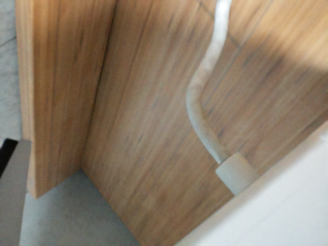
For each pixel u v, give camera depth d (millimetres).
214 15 263
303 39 223
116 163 508
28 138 442
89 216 630
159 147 406
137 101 392
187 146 367
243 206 181
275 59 244
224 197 365
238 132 305
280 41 235
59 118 433
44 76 349
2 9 291
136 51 350
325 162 192
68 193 635
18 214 62
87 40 348
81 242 618
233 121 303
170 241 509
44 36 305
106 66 401
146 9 310
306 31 219
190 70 309
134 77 373
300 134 260
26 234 610
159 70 339
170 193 440
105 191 592
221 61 280
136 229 578
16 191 65
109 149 502
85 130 508
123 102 413
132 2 319
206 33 276
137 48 346
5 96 383
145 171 458
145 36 329
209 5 261
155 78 349
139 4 314
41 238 611
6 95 383
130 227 593
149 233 548
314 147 194
